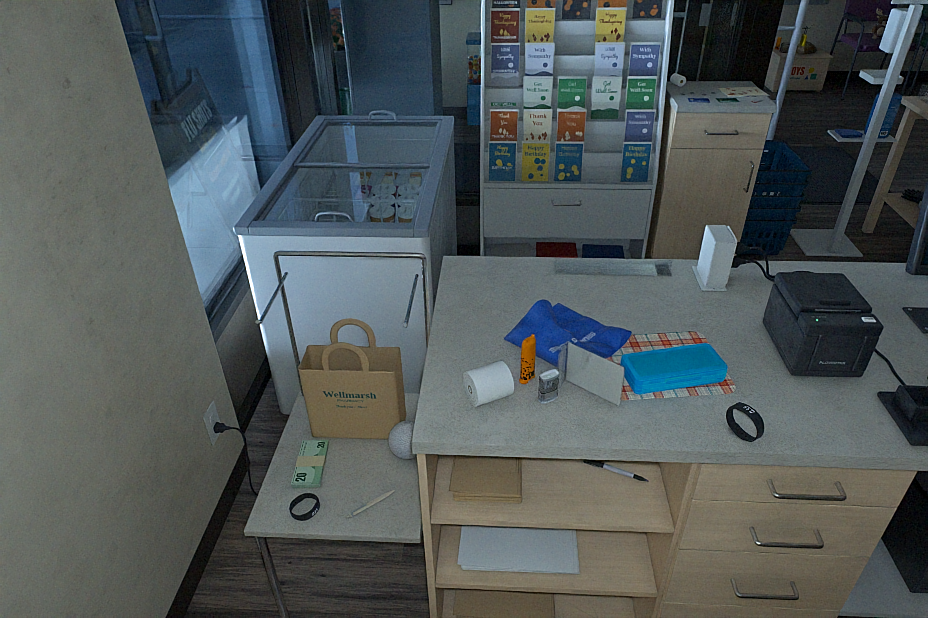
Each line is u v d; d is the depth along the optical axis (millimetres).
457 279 1704
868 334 1288
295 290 2227
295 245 2126
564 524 1413
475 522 1427
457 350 1459
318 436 1796
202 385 2021
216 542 2139
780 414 1276
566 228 3134
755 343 1461
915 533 1758
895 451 1193
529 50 2853
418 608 1939
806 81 5917
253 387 2696
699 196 2990
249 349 2680
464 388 1329
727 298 1610
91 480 1480
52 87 1327
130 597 1648
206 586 2009
